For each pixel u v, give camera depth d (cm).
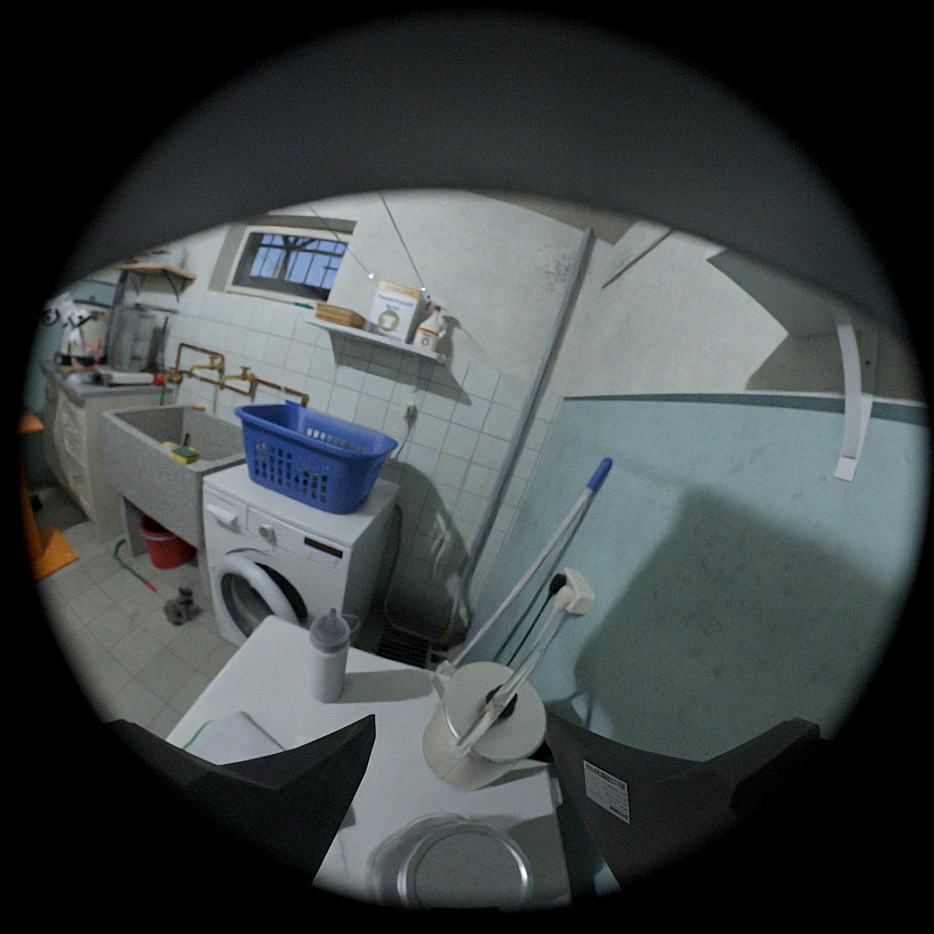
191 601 89.4
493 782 25.6
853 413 13.8
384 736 28.8
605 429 74.7
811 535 17.8
